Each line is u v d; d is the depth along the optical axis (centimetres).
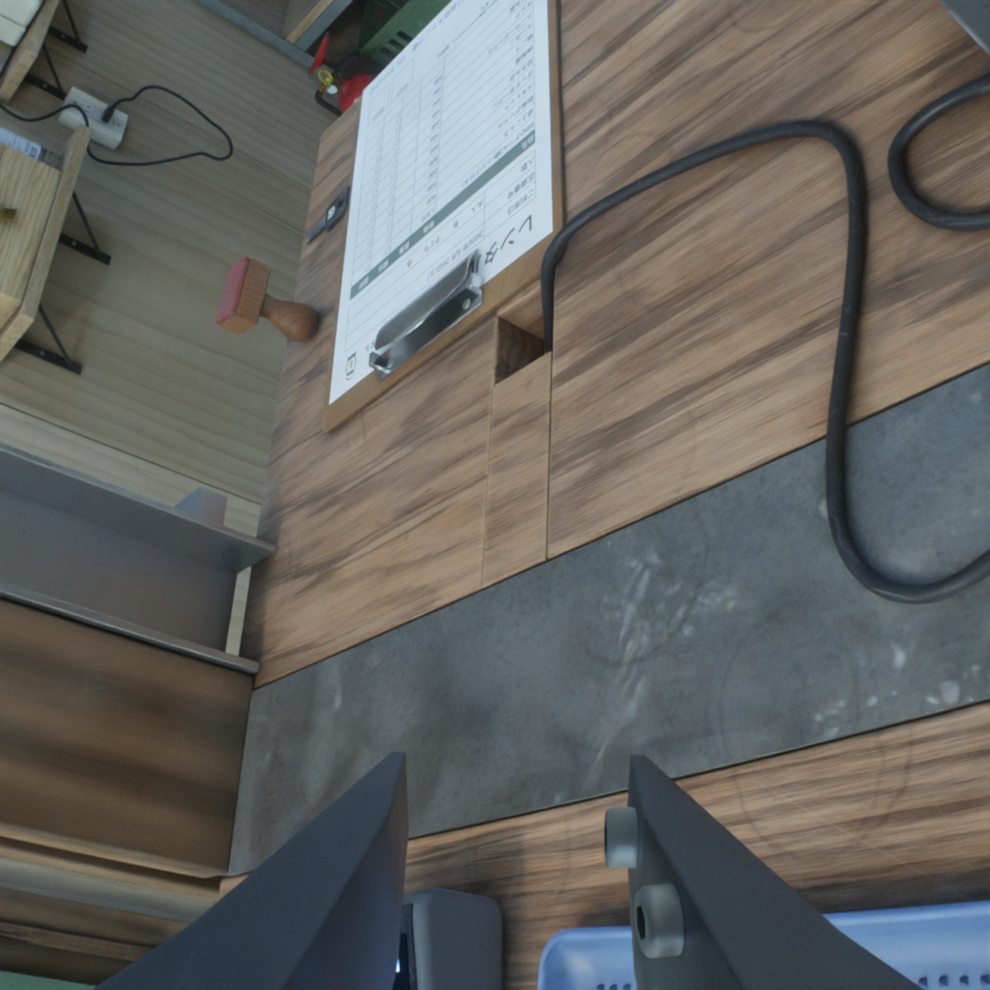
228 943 8.4
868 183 45.1
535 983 44.2
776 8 53.5
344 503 69.9
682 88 57.3
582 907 43.7
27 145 188.3
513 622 53.0
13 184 180.5
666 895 9.5
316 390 78.5
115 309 210.1
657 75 59.5
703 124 54.9
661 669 44.9
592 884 43.7
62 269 205.4
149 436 206.1
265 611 73.3
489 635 54.1
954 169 41.9
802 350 45.0
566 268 59.9
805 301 45.8
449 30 81.6
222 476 213.5
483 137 71.6
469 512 59.2
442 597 58.5
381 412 70.2
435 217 72.9
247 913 8.9
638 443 50.8
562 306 59.0
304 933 8.6
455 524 59.8
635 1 63.7
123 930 167.9
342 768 59.9
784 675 40.2
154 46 237.0
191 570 75.9
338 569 67.8
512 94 70.6
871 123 46.1
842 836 36.1
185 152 233.1
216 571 77.1
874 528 39.3
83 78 222.2
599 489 51.8
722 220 51.5
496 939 45.6
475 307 64.9
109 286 210.8
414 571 61.3
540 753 48.6
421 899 44.4
